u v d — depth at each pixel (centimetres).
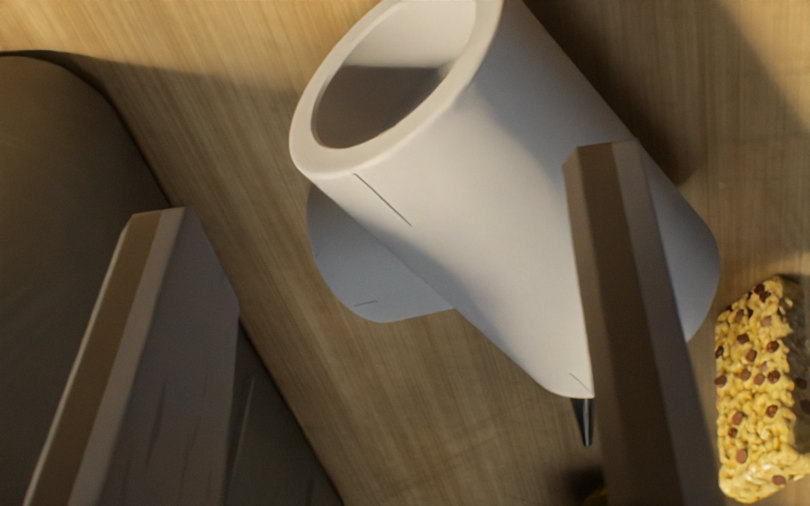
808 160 39.7
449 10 35.3
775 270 44.6
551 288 34.3
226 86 41.3
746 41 36.1
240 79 40.9
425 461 61.6
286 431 57.9
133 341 11.6
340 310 51.5
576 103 33.0
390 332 52.3
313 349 54.5
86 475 10.3
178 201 47.1
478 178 31.4
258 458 53.7
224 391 13.8
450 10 35.3
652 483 8.9
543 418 56.2
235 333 14.5
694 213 38.3
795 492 57.9
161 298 12.2
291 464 58.2
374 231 34.2
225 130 43.2
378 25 36.1
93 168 40.4
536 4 36.2
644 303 10.5
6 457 33.8
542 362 37.4
